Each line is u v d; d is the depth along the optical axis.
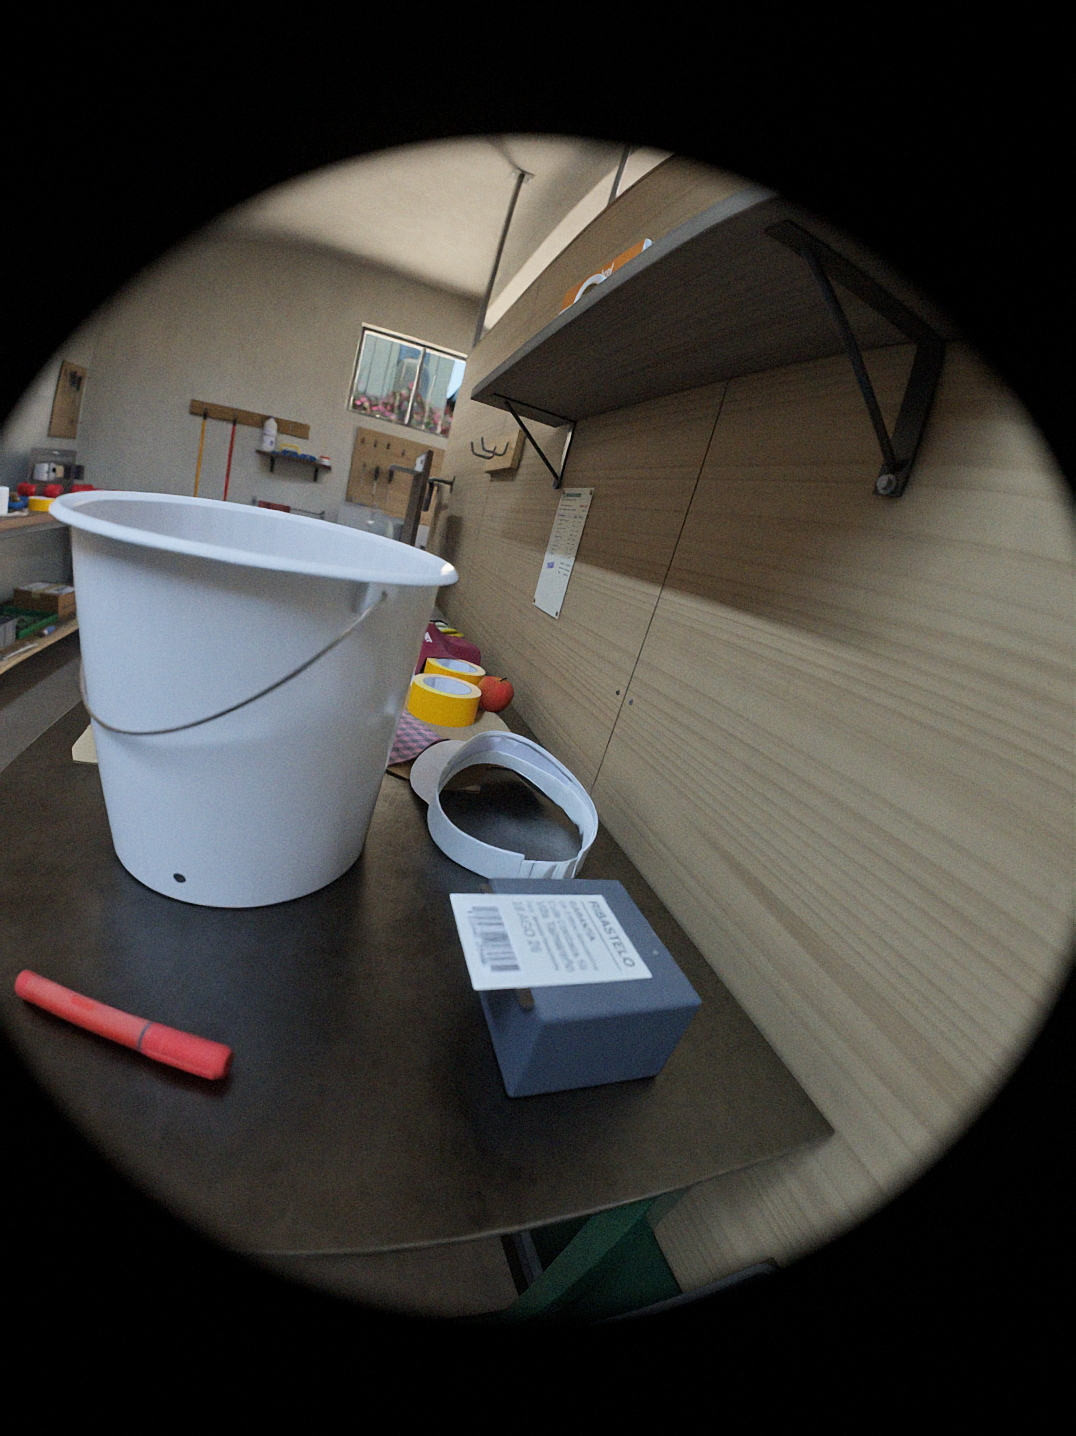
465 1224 0.222
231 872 0.354
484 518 1.448
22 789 0.411
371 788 0.414
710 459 0.550
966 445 0.294
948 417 0.305
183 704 0.288
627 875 0.554
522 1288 0.754
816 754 0.391
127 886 0.357
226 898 0.364
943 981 0.278
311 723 0.324
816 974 0.362
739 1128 0.303
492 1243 0.671
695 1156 0.280
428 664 0.949
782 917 0.399
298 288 3.033
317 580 0.279
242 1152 0.224
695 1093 0.323
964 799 0.285
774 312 0.361
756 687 0.458
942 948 0.283
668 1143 0.285
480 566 1.420
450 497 1.992
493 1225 0.224
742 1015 0.400
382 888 0.438
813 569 0.412
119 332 2.795
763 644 0.455
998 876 0.260
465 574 1.578
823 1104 0.333
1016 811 0.256
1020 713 0.260
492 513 1.375
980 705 0.282
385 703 0.369
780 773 0.422
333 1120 0.254
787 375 0.450
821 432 0.411
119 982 0.286
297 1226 0.200
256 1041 0.283
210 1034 0.277
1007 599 0.271
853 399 0.381
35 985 0.246
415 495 1.757
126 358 2.887
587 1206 0.242
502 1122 0.278
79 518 0.241
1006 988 0.242
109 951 0.303
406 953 0.379
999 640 0.274
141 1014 0.273
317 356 3.247
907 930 0.306
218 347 3.045
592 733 0.724
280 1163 0.225
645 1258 0.523
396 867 0.468
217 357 3.070
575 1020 0.274
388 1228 0.211
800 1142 0.299
